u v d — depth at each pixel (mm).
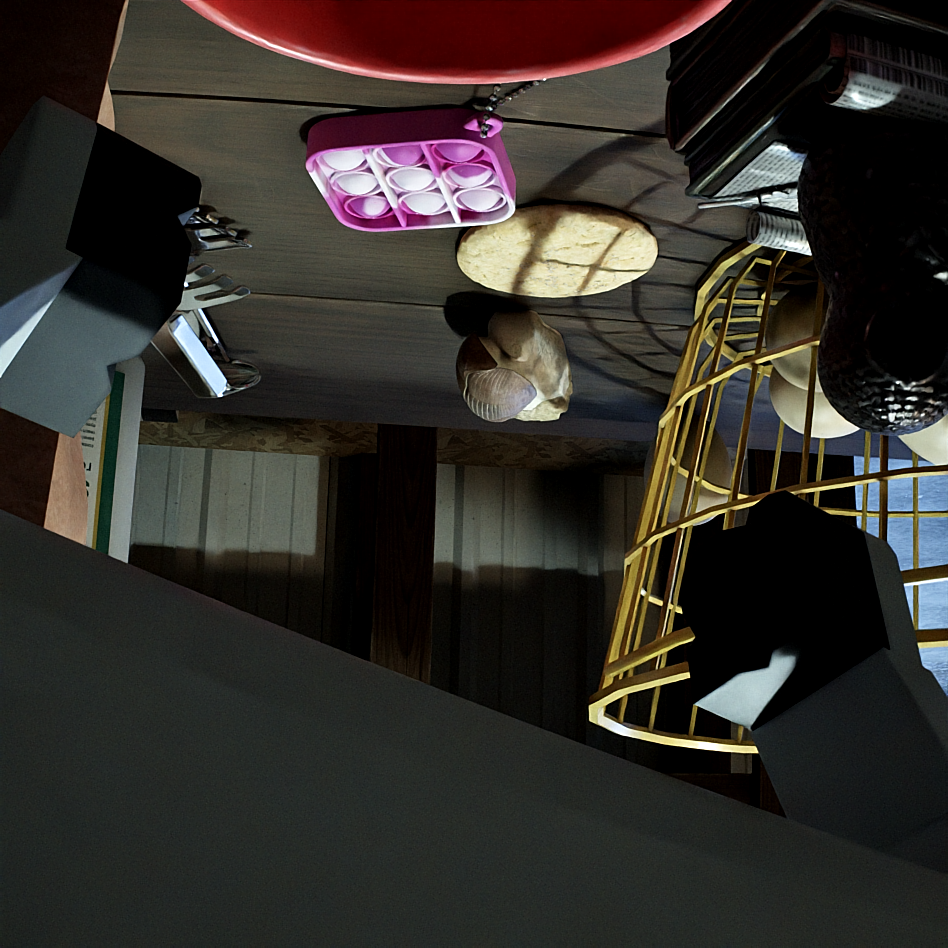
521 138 508
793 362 579
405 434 2352
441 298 640
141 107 490
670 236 577
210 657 81
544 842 88
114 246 108
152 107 490
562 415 779
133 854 71
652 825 95
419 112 491
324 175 521
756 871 98
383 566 2289
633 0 281
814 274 591
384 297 640
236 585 2750
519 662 2784
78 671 74
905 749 141
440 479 2861
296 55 285
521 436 2672
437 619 2785
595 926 87
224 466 2795
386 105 489
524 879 85
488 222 543
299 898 75
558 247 567
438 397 757
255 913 73
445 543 2828
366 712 86
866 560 150
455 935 80
